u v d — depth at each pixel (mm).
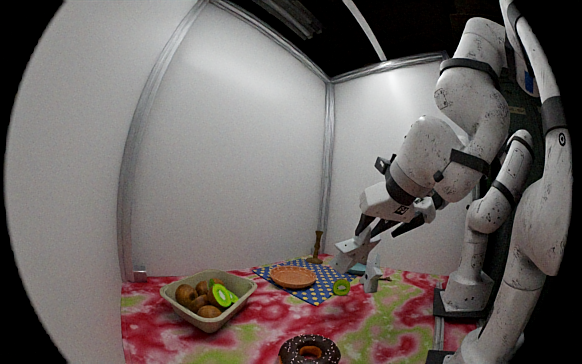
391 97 761
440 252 511
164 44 319
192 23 407
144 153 375
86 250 89
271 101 711
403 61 671
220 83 538
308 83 905
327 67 1786
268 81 697
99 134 119
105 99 107
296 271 605
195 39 443
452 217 503
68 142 52
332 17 1168
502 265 268
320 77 983
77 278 53
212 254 520
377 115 814
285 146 770
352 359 188
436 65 564
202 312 243
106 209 192
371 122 836
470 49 91
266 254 686
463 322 168
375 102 827
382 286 489
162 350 140
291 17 815
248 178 633
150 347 132
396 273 590
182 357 146
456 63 116
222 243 549
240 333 255
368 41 1441
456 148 142
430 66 590
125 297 221
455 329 163
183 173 463
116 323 118
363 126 868
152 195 393
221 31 511
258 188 665
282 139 757
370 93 851
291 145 798
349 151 913
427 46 985
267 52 688
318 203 948
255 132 655
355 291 472
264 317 325
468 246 255
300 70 857
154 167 398
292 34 1665
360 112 888
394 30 1182
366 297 426
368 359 179
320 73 944
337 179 943
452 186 146
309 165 893
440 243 521
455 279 257
